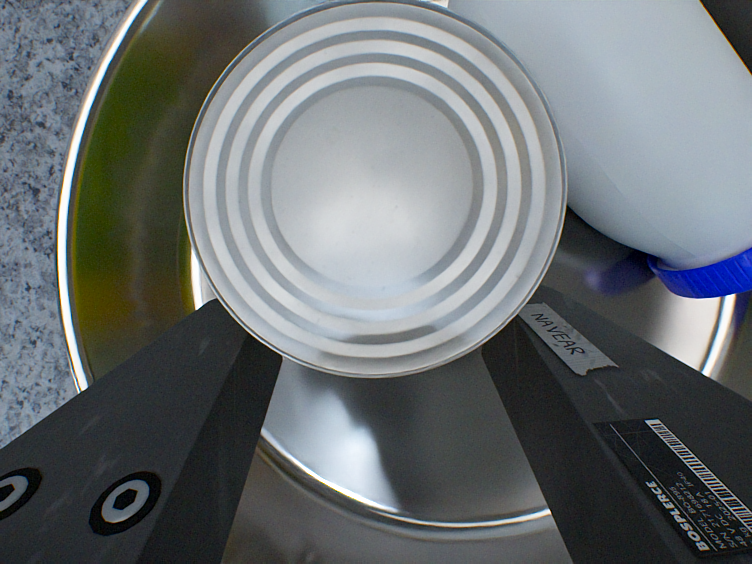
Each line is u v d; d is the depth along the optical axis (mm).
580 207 139
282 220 71
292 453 172
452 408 169
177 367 71
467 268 70
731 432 53
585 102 111
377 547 156
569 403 59
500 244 70
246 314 72
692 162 108
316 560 143
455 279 70
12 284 188
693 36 102
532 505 166
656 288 165
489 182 70
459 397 169
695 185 111
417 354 70
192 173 73
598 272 166
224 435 65
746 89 105
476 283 70
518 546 158
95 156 132
